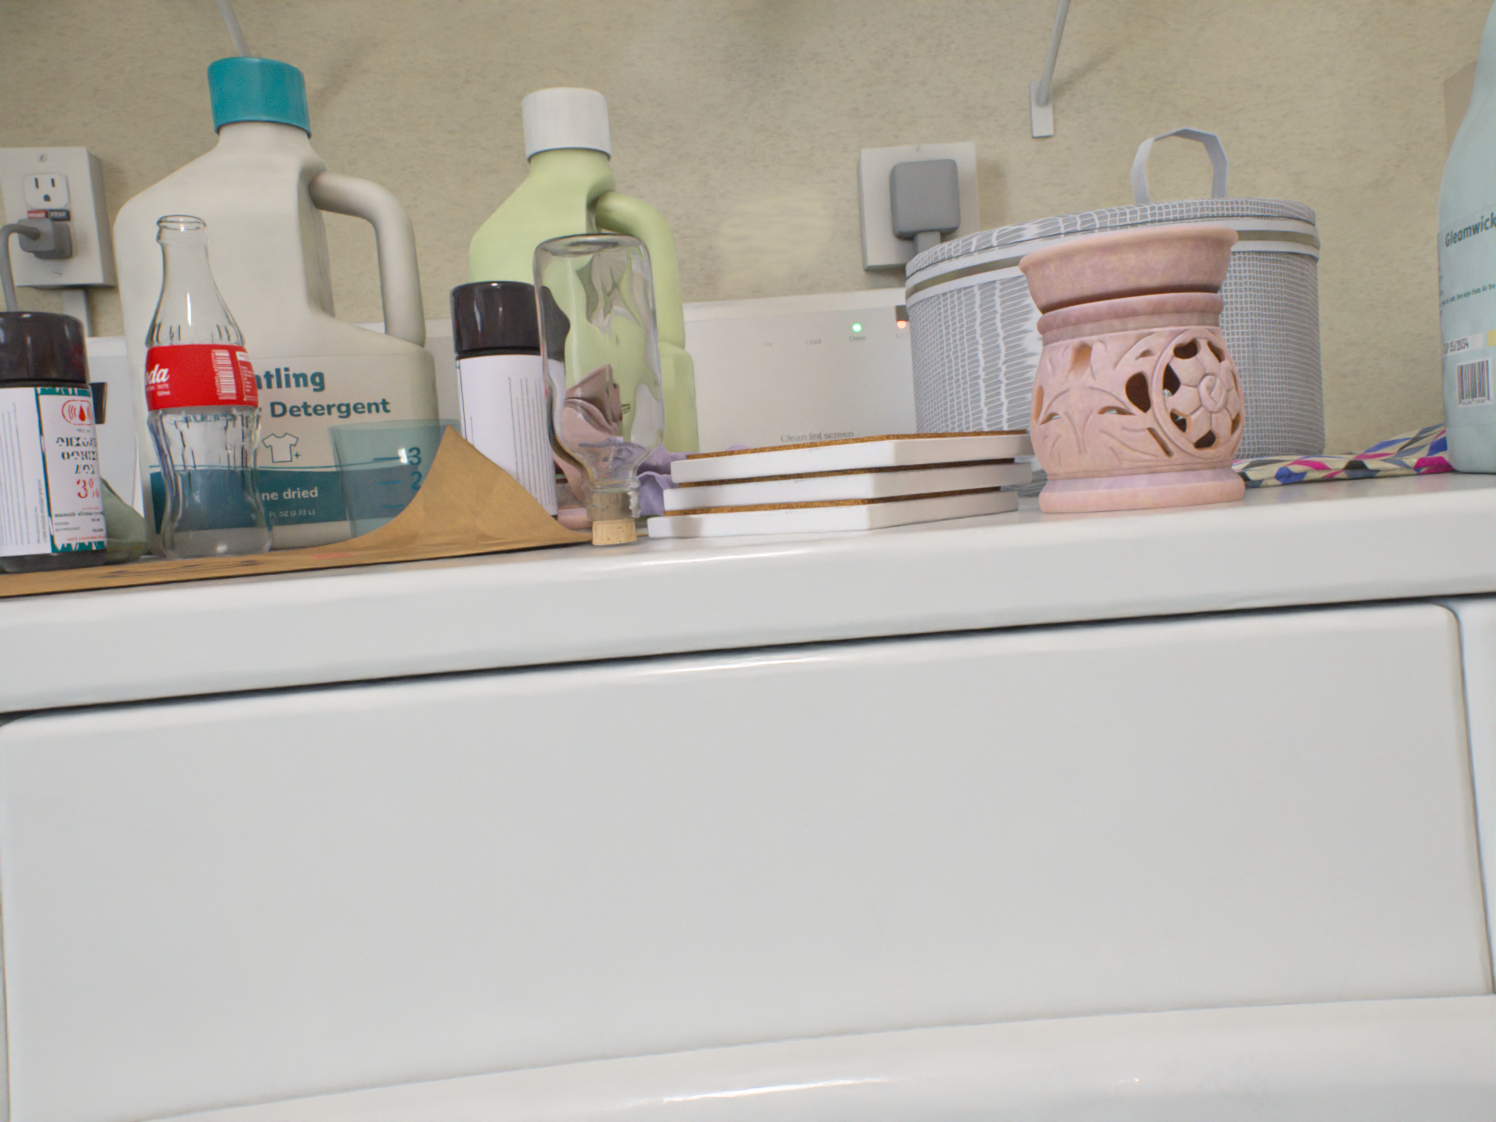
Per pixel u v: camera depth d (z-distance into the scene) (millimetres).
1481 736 380
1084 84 1217
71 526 626
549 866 366
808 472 438
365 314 1190
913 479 430
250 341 750
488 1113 334
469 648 363
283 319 753
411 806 364
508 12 1189
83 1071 361
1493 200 474
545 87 1193
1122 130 1220
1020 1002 374
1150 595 373
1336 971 378
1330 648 375
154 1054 362
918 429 749
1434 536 376
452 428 627
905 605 369
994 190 1215
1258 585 374
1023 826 372
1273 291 656
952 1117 335
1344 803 377
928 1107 335
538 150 793
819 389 982
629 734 366
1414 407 1240
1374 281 1235
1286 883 377
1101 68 1217
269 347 752
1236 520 374
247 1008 363
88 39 1173
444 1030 366
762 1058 346
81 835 360
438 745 364
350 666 362
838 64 1205
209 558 600
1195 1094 338
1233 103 1224
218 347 665
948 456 430
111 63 1174
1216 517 375
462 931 365
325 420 757
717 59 1200
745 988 370
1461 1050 343
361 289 1189
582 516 701
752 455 444
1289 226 662
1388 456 589
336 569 416
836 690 369
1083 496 421
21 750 358
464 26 1188
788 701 368
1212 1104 338
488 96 1190
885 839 371
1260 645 374
